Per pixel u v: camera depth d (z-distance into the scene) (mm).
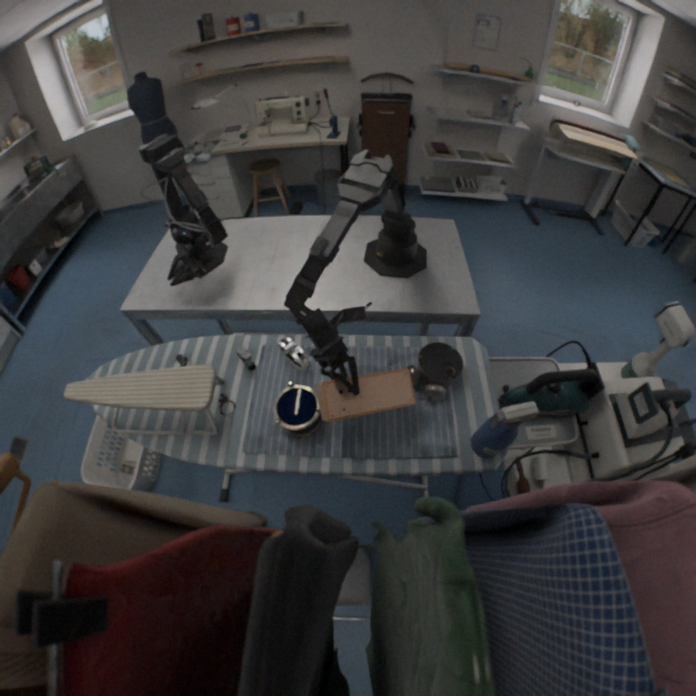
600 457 676
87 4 1139
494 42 1742
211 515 385
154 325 2039
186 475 1462
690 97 1537
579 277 2310
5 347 1830
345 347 552
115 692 80
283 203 2697
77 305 2188
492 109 2239
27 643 79
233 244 1069
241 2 1504
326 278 957
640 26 1342
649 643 118
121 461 1469
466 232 2600
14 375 1765
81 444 1508
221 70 1884
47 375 1781
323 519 312
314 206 2833
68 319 2098
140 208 3044
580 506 163
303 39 1820
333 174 2749
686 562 121
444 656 120
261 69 1961
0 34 768
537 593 175
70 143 2215
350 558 438
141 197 2944
